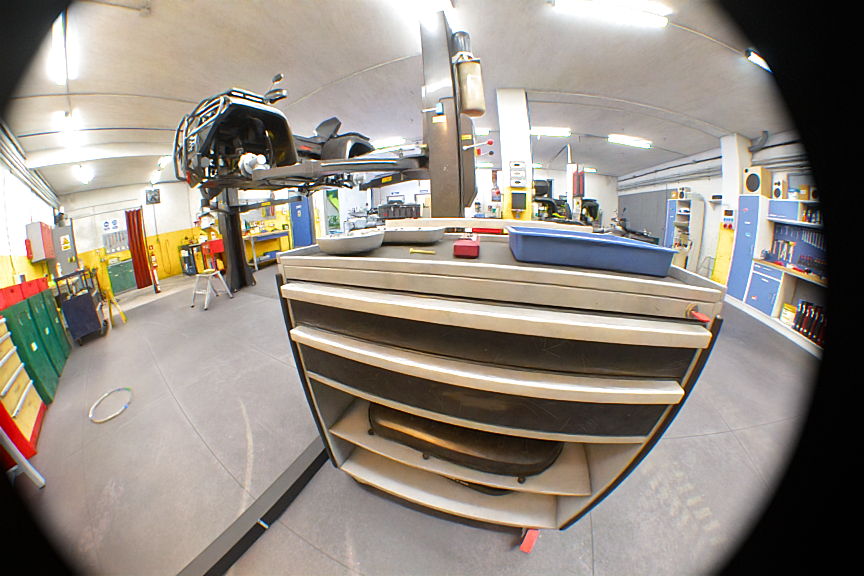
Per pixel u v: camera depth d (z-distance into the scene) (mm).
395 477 601
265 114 1467
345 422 608
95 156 1413
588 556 257
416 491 548
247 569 292
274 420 984
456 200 1560
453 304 284
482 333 290
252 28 1109
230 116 1324
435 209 1646
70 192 1854
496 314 249
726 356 666
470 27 1411
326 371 460
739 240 1094
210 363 1404
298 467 673
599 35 918
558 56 1518
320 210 7298
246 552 348
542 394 246
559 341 246
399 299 310
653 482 363
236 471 656
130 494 326
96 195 2641
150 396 924
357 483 695
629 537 237
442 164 1517
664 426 175
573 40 1161
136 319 2110
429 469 451
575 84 1960
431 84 1329
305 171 1415
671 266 226
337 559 397
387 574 358
